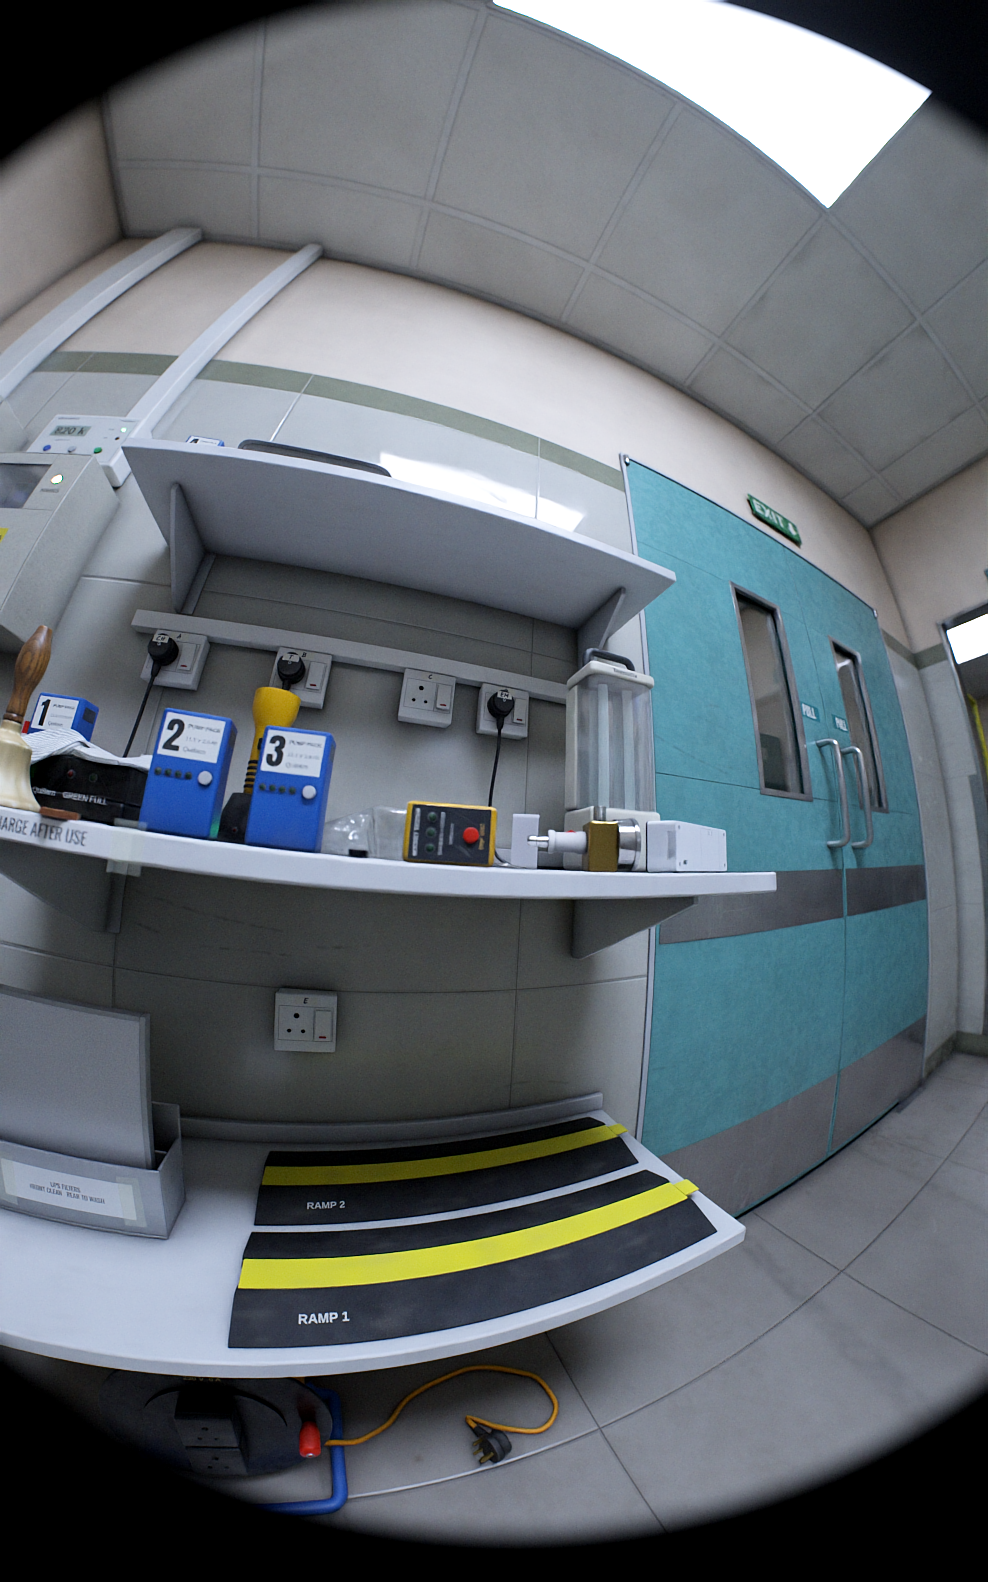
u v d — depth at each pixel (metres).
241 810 0.387
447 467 0.802
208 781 0.288
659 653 0.887
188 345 0.643
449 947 0.592
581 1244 0.292
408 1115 0.505
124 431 0.503
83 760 0.278
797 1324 0.336
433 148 0.586
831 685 1.176
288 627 0.609
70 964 0.389
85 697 0.468
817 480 1.682
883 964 1.004
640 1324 0.405
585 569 0.633
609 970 0.674
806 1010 0.834
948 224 0.465
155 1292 0.158
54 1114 0.222
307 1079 0.472
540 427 0.962
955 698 1.461
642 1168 0.432
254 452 0.423
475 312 1.043
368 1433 0.196
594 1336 0.388
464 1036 0.565
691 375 1.312
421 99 0.443
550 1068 0.597
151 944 0.442
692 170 0.595
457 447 0.828
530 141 0.571
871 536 1.880
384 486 0.481
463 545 0.593
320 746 0.330
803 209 0.616
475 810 0.339
